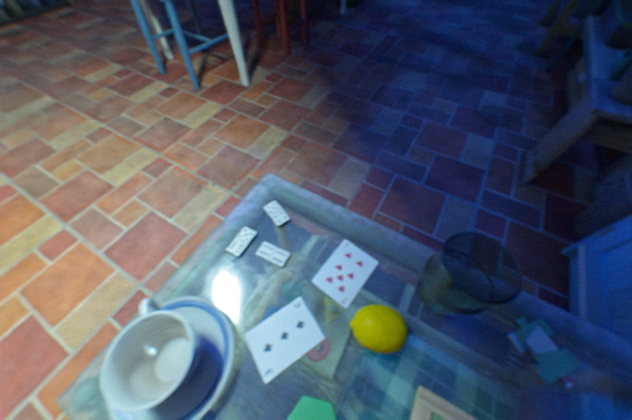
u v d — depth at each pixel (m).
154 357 0.299
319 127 1.270
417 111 1.336
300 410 0.274
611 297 0.629
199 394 0.281
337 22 2.051
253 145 1.196
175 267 0.847
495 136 1.216
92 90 1.496
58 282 0.822
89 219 0.964
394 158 1.134
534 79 1.506
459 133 1.228
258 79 1.545
